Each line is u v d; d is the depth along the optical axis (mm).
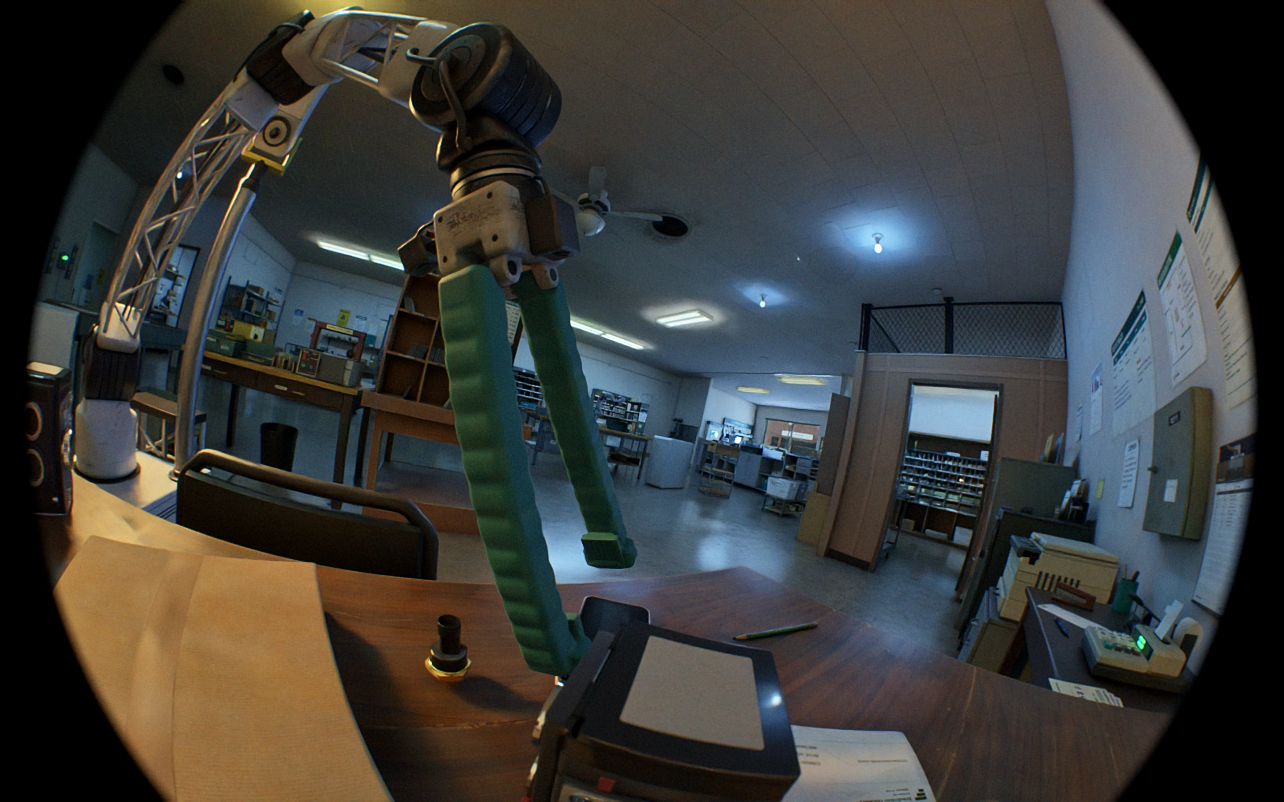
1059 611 379
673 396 12466
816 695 246
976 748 117
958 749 126
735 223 2910
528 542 183
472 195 165
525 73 154
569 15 1070
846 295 3579
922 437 5765
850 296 3567
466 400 171
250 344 1343
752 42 1100
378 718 127
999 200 1302
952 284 2478
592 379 10653
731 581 535
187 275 3220
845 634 373
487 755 137
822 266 3166
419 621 247
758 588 519
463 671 190
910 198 1778
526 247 185
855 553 3114
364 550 325
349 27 141
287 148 370
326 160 2210
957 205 1587
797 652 328
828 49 985
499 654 245
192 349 321
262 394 3638
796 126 1604
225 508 218
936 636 1525
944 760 121
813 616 428
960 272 2253
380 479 2049
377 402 1689
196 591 82
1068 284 1351
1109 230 484
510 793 113
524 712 187
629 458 6765
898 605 2080
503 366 180
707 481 6296
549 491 3909
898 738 164
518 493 180
